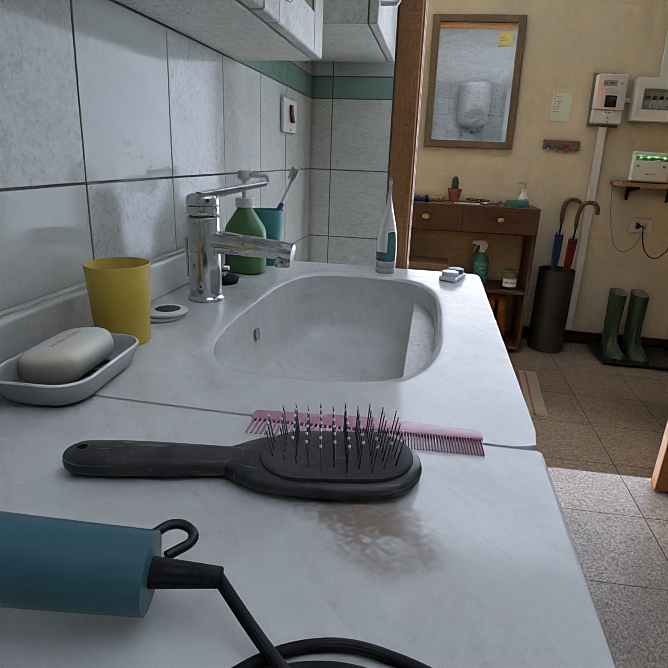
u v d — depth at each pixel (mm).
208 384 458
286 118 1245
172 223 761
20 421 382
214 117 867
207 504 301
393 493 305
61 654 204
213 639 215
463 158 3004
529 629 225
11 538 201
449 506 307
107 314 515
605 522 1575
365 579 251
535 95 2836
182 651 209
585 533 1525
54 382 409
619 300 2910
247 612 211
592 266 3053
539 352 3011
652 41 2652
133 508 294
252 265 869
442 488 324
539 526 292
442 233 3134
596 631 225
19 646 206
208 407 417
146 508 295
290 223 1404
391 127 1496
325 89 1489
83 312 556
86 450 321
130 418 394
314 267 956
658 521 1583
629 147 2826
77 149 541
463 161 3009
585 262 3053
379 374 795
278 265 681
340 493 301
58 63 499
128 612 203
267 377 478
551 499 316
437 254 3178
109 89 583
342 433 351
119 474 315
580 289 3105
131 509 293
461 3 2764
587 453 1960
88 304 563
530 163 2946
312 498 303
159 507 296
